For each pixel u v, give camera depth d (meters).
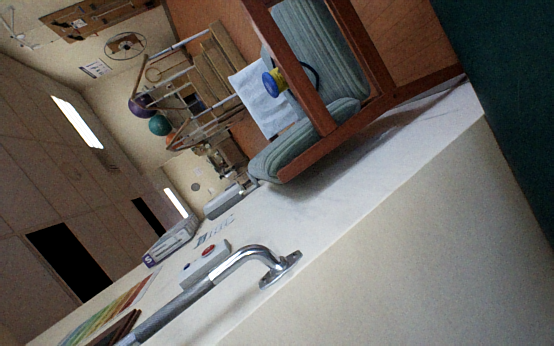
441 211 0.442
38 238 2.221
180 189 8.233
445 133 0.499
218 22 2.643
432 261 0.433
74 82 5.140
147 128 5.929
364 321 0.392
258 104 1.176
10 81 3.369
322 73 0.787
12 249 1.947
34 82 3.964
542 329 0.509
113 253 3.070
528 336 0.496
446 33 0.385
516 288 0.490
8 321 1.625
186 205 8.083
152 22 4.914
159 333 0.452
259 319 0.345
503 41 0.320
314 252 0.384
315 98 0.627
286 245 0.468
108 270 2.796
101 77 5.518
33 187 2.551
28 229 2.185
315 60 0.777
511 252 0.489
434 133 0.535
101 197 3.634
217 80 3.137
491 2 0.308
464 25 0.347
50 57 4.217
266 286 0.373
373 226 0.401
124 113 5.800
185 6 3.583
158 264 1.071
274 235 0.554
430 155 0.449
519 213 0.498
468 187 0.461
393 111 1.033
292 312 0.359
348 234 0.388
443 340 0.436
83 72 5.030
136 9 4.296
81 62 4.748
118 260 3.073
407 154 0.519
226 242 0.657
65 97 4.700
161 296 0.642
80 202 3.106
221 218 1.175
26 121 3.137
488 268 0.470
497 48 0.330
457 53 0.387
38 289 1.937
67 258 2.374
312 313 0.368
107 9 4.010
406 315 0.415
